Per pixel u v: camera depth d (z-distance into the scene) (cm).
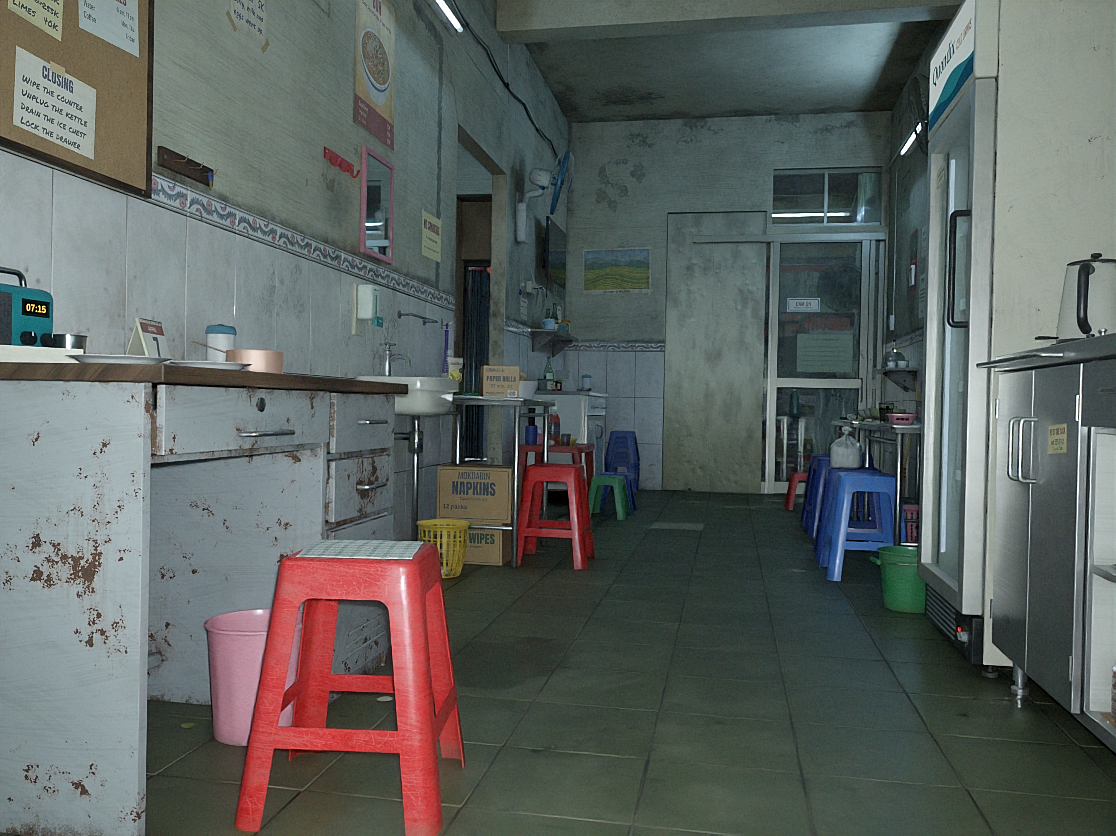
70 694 146.4
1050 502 198.2
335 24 337.0
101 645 145.3
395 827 153.7
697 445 796.0
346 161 347.5
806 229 773.4
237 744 188.2
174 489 214.3
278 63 295.8
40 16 192.6
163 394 146.0
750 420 787.5
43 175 196.4
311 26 318.1
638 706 218.6
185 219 247.7
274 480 209.6
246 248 279.0
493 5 553.1
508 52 589.6
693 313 795.7
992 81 244.3
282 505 209.2
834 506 416.0
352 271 356.2
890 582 330.6
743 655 266.0
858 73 677.8
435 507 464.7
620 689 231.5
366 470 227.9
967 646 250.5
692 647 273.9
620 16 546.1
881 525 429.4
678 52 644.8
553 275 701.7
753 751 191.3
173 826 152.4
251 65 279.4
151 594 215.6
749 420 787.7
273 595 209.8
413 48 418.5
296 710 180.4
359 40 358.0
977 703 226.1
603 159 805.1
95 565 145.3
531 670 246.5
